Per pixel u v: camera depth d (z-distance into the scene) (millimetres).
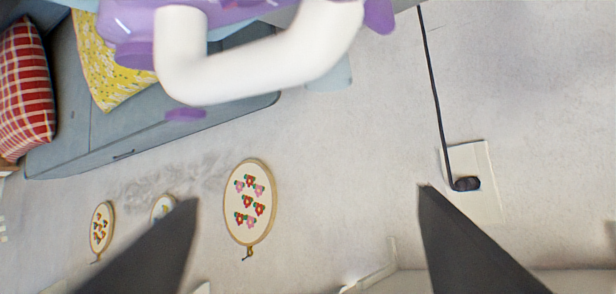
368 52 673
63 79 1049
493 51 535
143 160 1097
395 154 595
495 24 542
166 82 204
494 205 480
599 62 453
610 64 446
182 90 197
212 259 811
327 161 676
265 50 170
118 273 55
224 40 639
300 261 664
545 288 52
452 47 575
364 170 624
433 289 89
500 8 543
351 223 617
